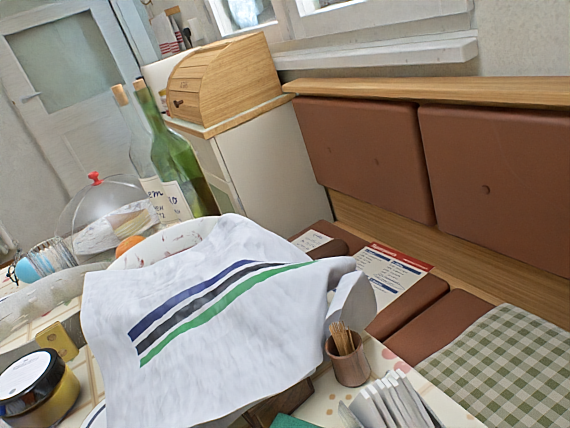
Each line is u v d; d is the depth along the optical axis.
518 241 0.744
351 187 1.162
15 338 0.721
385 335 0.888
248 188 1.307
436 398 0.389
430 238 1.029
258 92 1.262
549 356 0.678
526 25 0.634
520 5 0.627
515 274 0.843
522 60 0.665
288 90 1.186
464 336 0.771
